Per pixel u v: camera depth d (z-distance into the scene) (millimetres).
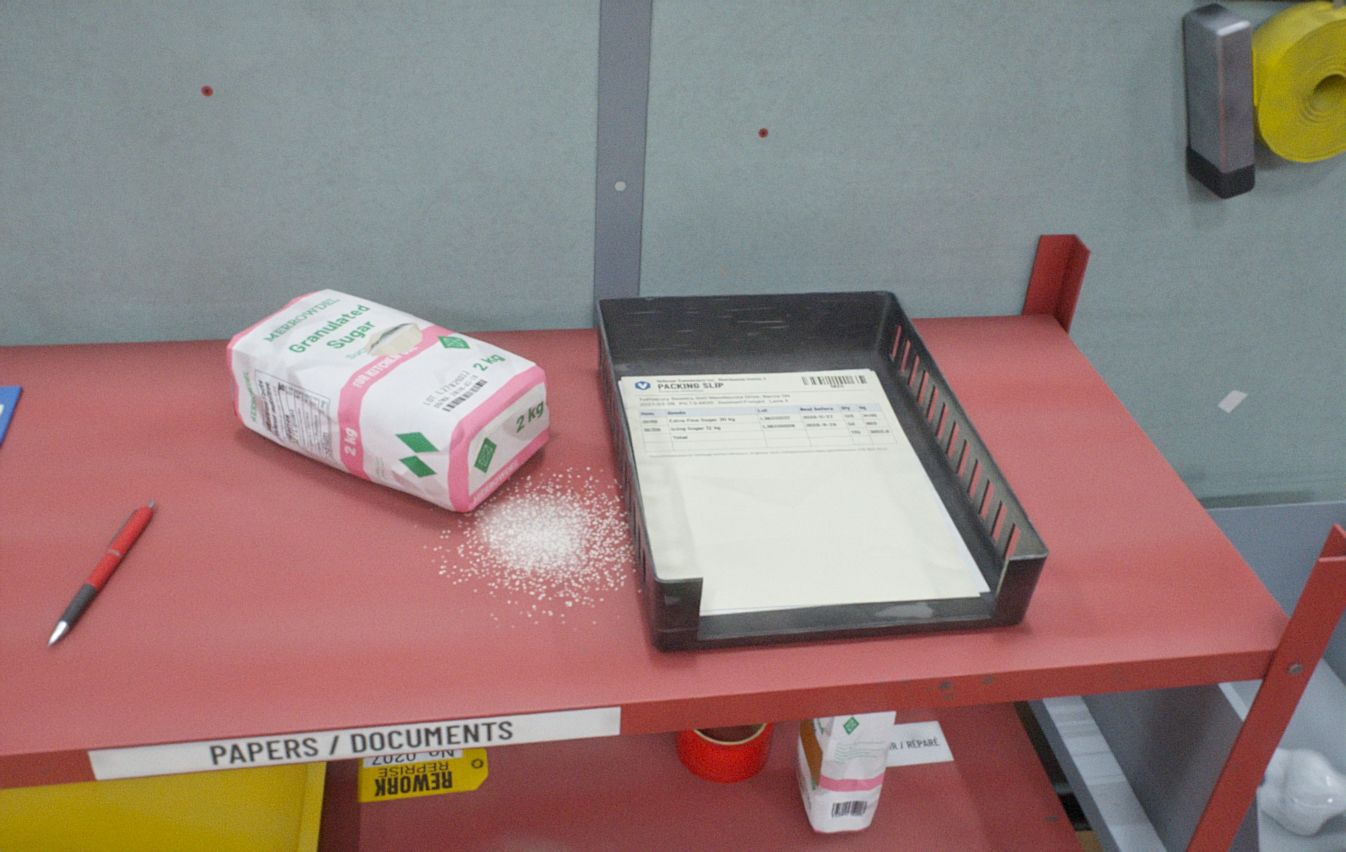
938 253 1158
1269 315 1265
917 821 1192
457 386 880
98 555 838
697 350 1074
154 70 949
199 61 950
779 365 1081
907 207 1125
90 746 710
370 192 1032
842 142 1078
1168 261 1206
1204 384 1303
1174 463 1359
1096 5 1046
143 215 1011
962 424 931
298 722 733
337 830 1141
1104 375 1273
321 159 1009
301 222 1037
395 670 771
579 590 840
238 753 731
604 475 945
